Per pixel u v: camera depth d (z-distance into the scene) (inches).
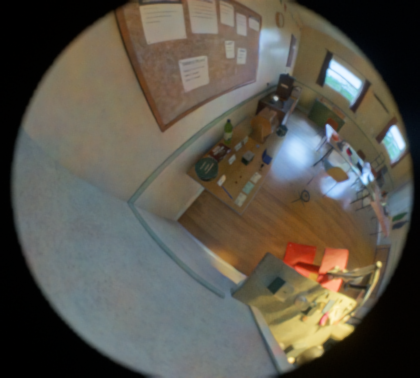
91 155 11.98
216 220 59.67
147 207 34.32
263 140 44.04
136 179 24.69
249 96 42.34
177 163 35.01
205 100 25.52
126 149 18.13
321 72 40.94
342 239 42.81
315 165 69.44
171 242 28.46
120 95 10.53
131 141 18.11
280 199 61.52
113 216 15.09
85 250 5.21
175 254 23.31
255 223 57.47
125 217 18.89
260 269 20.22
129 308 4.05
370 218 38.18
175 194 45.19
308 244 48.23
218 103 31.29
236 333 6.29
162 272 13.49
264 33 13.35
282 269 19.38
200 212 61.91
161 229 31.49
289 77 37.32
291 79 37.52
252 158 38.85
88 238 6.69
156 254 17.17
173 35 6.86
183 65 13.93
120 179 20.44
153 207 37.25
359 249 31.87
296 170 68.57
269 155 41.50
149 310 5.35
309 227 52.37
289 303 14.40
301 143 78.99
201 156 44.33
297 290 15.79
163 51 9.01
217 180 38.42
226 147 42.17
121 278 6.69
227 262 50.31
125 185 22.51
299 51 38.28
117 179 19.71
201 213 61.66
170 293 10.02
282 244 51.07
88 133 9.61
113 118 12.20
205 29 8.00
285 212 58.13
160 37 6.08
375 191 25.24
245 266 48.59
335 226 48.52
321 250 44.49
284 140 44.75
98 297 2.63
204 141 39.54
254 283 18.88
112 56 4.22
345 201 53.99
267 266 20.30
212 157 40.65
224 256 51.74
